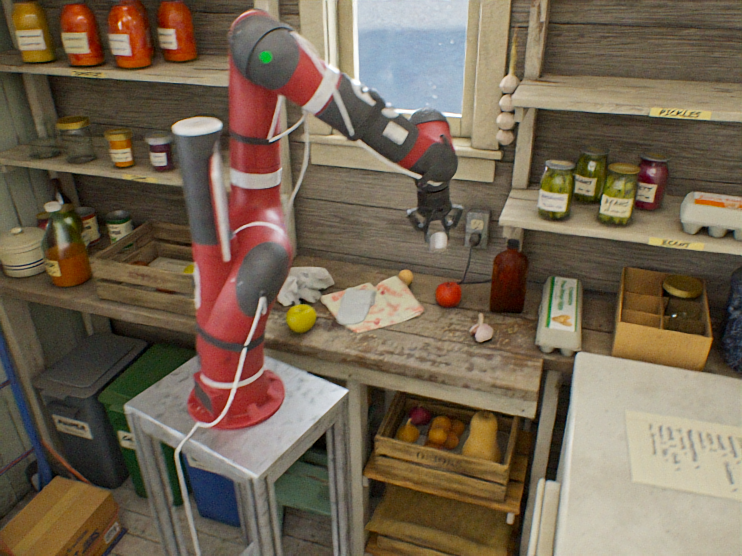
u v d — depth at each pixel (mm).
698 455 1194
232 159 1317
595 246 1763
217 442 1281
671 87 1416
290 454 1282
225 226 1111
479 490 1749
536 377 1501
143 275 1736
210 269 1194
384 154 1202
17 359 2149
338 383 2124
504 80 1529
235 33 1061
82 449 2280
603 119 1600
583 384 1382
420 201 1469
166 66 1705
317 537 2166
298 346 1639
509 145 1710
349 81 1126
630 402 1329
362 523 1963
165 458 2151
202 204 1133
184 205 2170
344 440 1477
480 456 1755
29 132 2115
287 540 2158
